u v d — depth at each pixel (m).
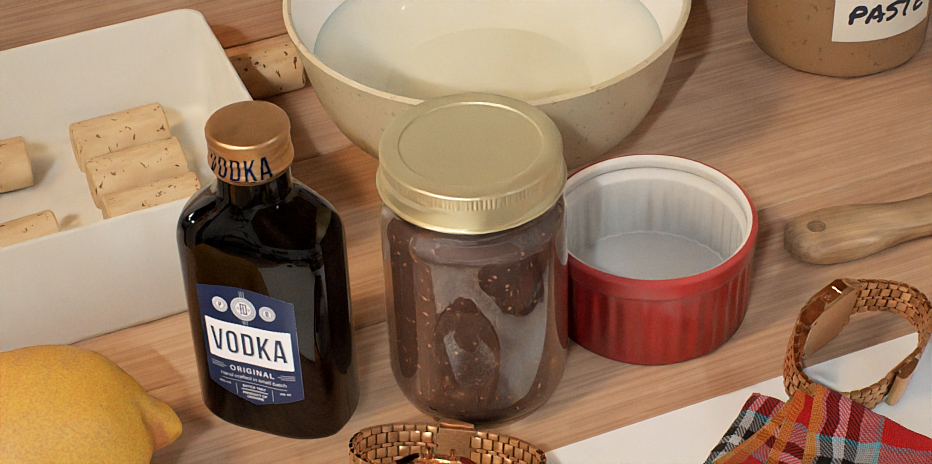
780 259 0.841
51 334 0.799
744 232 0.795
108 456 0.688
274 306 0.714
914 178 0.884
